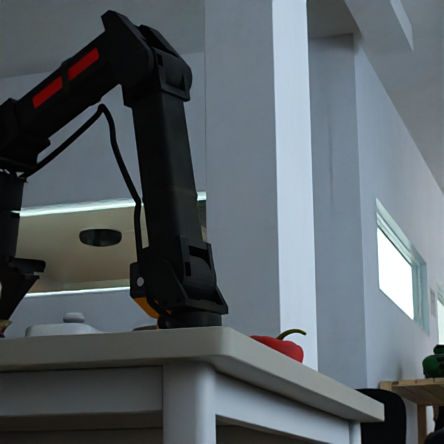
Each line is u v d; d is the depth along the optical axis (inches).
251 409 49.04
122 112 209.30
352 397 61.07
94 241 328.79
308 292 112.07
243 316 102.81
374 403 67.01
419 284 259.53
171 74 60.19
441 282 282.96
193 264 56.70
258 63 107.40
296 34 116.14
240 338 42.48
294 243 108.45
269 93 106.48
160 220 57.58
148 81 59.51
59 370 44.18
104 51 61.82
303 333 63.73
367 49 206.96
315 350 112.91
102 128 209.77
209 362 42.63
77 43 202.81
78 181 208.94
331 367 189.09
